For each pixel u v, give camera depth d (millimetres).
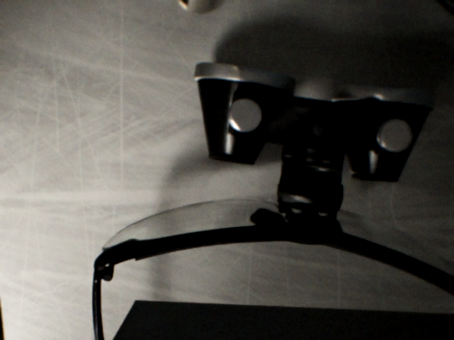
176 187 495
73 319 499
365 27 490
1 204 493
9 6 485
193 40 488
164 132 492
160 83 490
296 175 448
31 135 491
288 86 461
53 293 498
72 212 495
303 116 447
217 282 499
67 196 494
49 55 488
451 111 494
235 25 488
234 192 496
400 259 433
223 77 454
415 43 491
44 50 487
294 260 499
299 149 450
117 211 495
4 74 488
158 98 491
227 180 495
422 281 502
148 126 492
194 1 454
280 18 488
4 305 498
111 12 486
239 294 500
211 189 495
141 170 494
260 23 488
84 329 500
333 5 488
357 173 470
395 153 450
